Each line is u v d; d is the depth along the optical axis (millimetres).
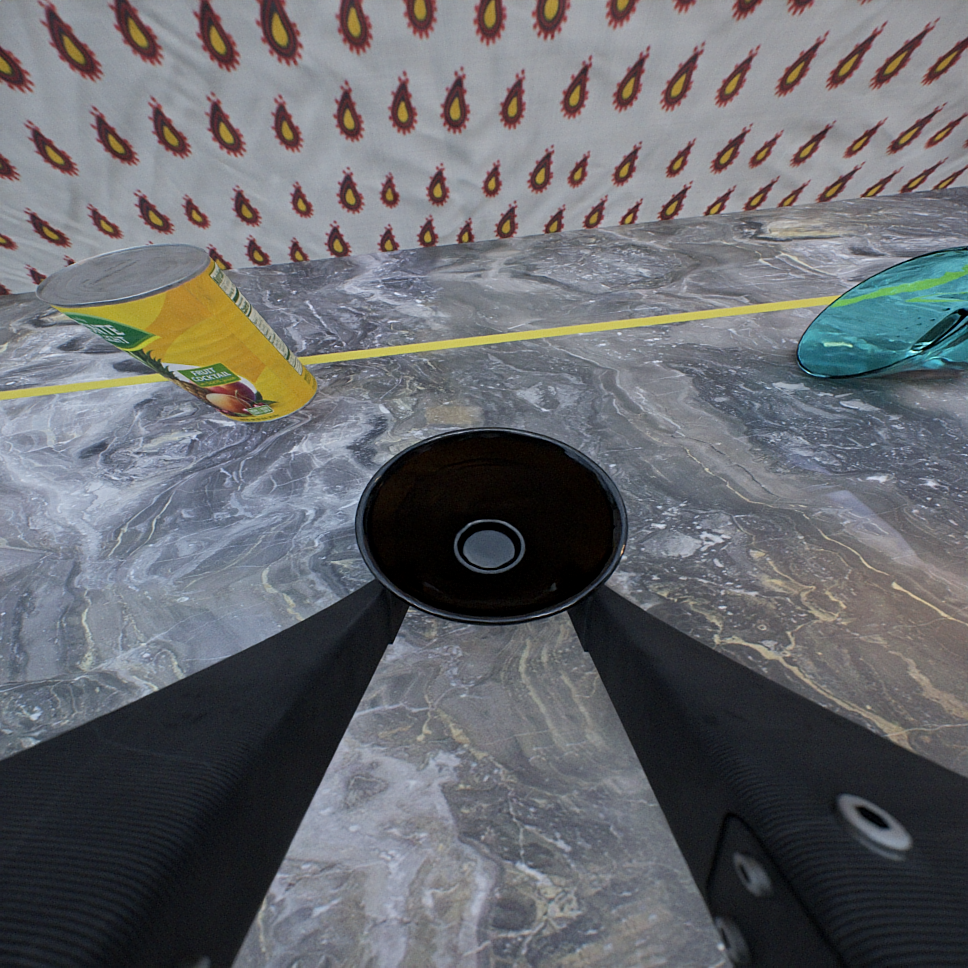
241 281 340
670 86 266
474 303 288
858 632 127
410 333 266
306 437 205
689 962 86
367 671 62
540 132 283
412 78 244
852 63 267
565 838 100
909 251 297
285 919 94
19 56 213
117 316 130
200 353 155
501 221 349
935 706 113
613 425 196
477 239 364
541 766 110
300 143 270
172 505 181
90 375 257
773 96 280
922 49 264
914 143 329
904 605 132
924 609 130
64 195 282
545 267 320
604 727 115
